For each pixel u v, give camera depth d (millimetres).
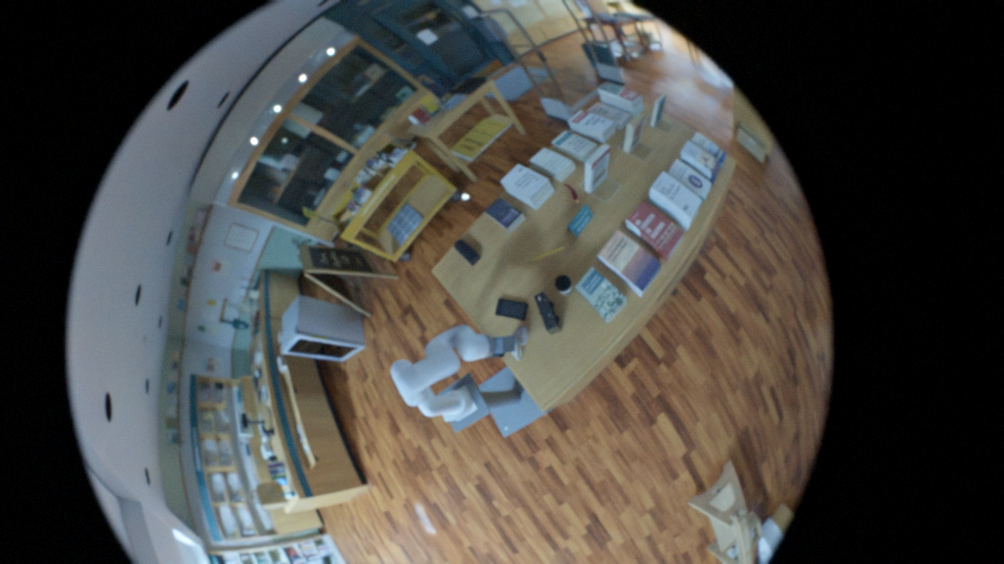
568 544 1372
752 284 773
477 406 1207
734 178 704
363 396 2801
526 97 2055
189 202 1884
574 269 947
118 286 504
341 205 2211
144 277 1066
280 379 2724
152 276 1332
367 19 940
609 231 863
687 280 1172
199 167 1523
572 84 1680
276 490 2052
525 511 1632
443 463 2103
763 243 624
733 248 877
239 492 2619
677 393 1167
